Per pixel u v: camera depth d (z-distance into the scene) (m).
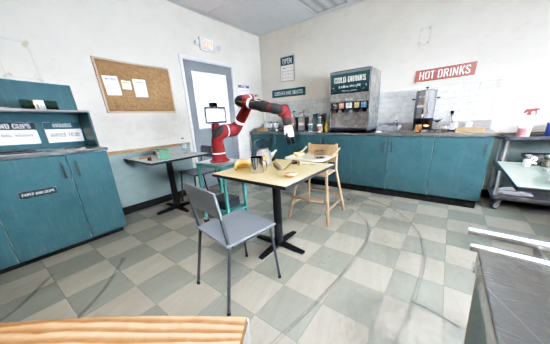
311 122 4.288
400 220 2.490
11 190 1.875
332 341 1.205
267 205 3.090
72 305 1.557
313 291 1.546
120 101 2.793
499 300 0.338
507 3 2.582
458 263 1.771
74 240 2.201
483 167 2.514
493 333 0.297
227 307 1.378
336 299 1.471
